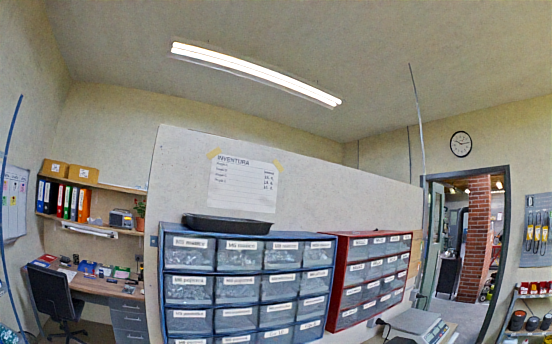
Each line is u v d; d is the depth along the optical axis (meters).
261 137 2.897
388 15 1.000
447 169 2.029
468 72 1.215
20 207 0.954
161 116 2.289
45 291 0.848
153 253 0.511
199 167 0.598
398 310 1.057
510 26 0.530
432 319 0.807
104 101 1.938
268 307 0.495
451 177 2.005
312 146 3.299
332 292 0.648
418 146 2.413
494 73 1.051
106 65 1.593
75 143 1.746
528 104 1.040
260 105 2.561
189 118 2.454
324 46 1.443
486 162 1.584
